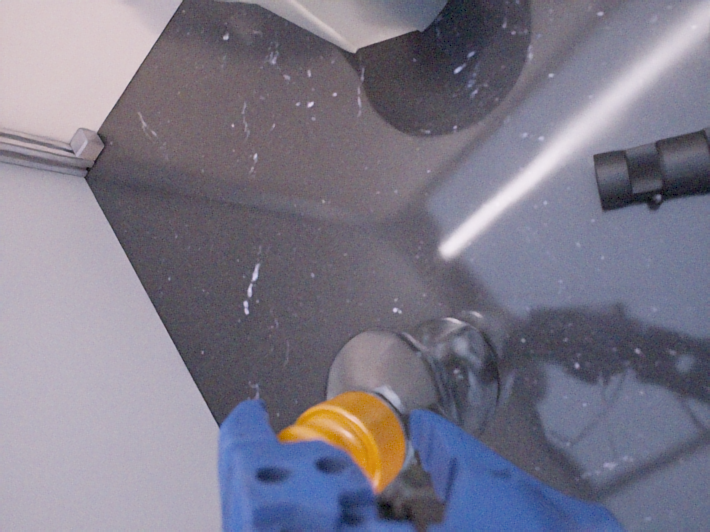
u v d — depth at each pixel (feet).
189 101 1.229
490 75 0.861
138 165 1.322
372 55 0.976
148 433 1.015
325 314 1.022
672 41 0.729
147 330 1.208
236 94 1.152
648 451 0.736
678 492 0.717
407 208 0.934
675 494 0.719
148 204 1.300
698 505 0.705
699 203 0.710
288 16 0.796
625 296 0.754
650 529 0.733
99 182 1.405
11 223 1.131
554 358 0.802
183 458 1.035
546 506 0.253
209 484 1.037
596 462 0.770
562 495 0.317
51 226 1.213
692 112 0.715
